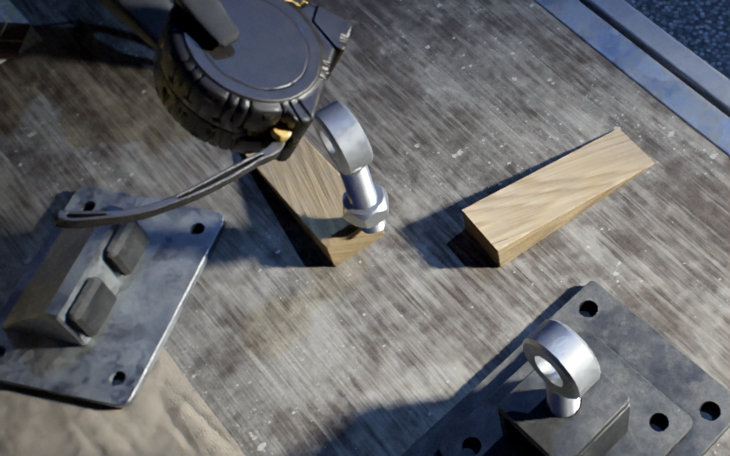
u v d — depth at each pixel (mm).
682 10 1663
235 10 413
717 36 1628
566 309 681
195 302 707
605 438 591
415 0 856
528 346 526
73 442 655
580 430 570
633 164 748
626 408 586
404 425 650
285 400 664
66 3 869
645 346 663
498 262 705
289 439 649
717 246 712
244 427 655
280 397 665
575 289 698
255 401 665
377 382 667
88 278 671
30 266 720
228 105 398
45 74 827
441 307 696
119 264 688
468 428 630
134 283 709
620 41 821
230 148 425
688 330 677
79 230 705
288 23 425
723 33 1631
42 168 776
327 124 597
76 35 849
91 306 663
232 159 774
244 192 756
